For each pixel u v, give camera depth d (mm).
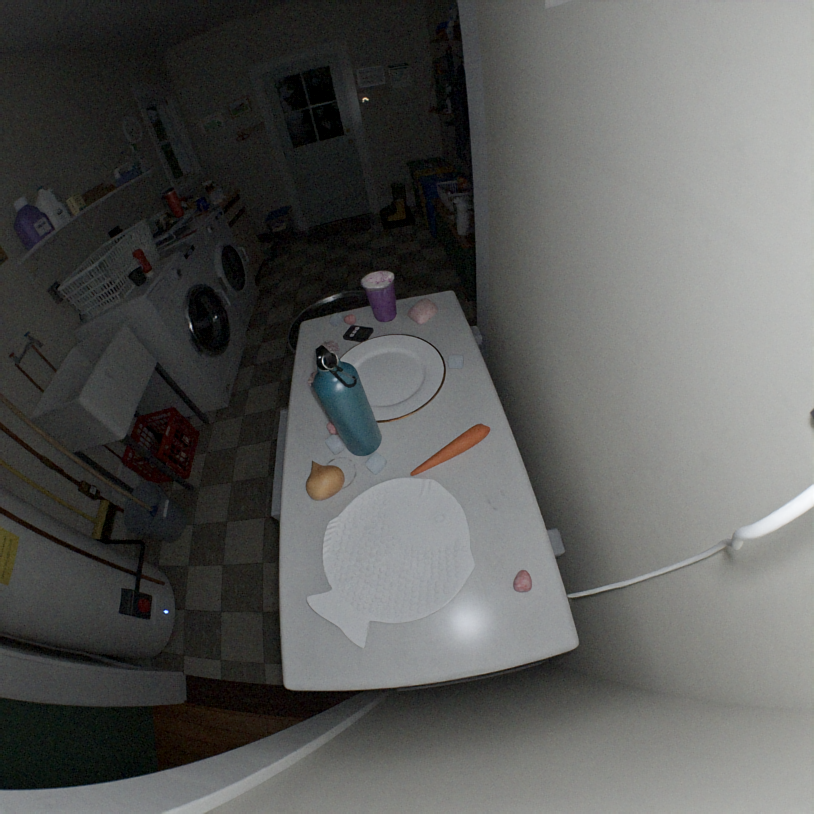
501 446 618
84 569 768
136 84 1384
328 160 3089
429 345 781
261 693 970
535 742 276
